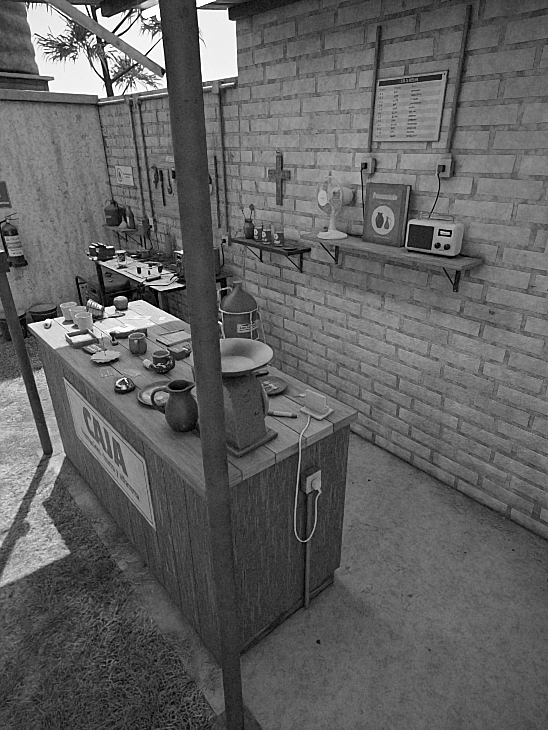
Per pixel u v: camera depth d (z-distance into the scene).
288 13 2.633
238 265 3.705
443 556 2.272
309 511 1.774
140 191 4.552
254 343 1.586
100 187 5.031
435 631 1.930
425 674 1.777
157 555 2.028
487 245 2.151
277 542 1.741
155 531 1.946
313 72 2.617
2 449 3.082
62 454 3.021
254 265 3.541
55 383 2.609
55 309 4.911
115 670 1.799
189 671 1.791
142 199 4.592
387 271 2.617
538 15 1.770
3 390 3.808
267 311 3.587
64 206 4.865
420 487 2.721
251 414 1.525
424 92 2.162
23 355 2.721
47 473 2.851
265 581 1.775
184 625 1.958
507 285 2.136
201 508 1.478
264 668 1.798
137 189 4.647
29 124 4.444
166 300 3.486
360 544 2.340
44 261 4.914
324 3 2.440
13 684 1.760
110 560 2.265
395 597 2.071
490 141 2.018
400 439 2.913
